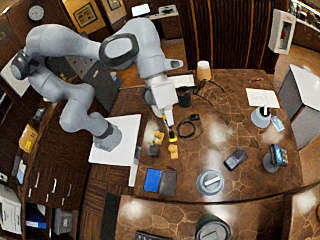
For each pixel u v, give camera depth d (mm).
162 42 3195
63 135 1091
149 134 692
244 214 301
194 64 1982
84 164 1344
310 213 97
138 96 2096
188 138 629
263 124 542
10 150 620
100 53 284
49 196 752
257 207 299
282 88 839
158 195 501
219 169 508
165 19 2685
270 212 267
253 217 282
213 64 1919
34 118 916
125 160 675
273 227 225
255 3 913
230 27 1320
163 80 354
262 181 417
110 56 284
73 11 2055
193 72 861
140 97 2070
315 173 716
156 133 598
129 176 1367
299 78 567
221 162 523
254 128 566
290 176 371
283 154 372
